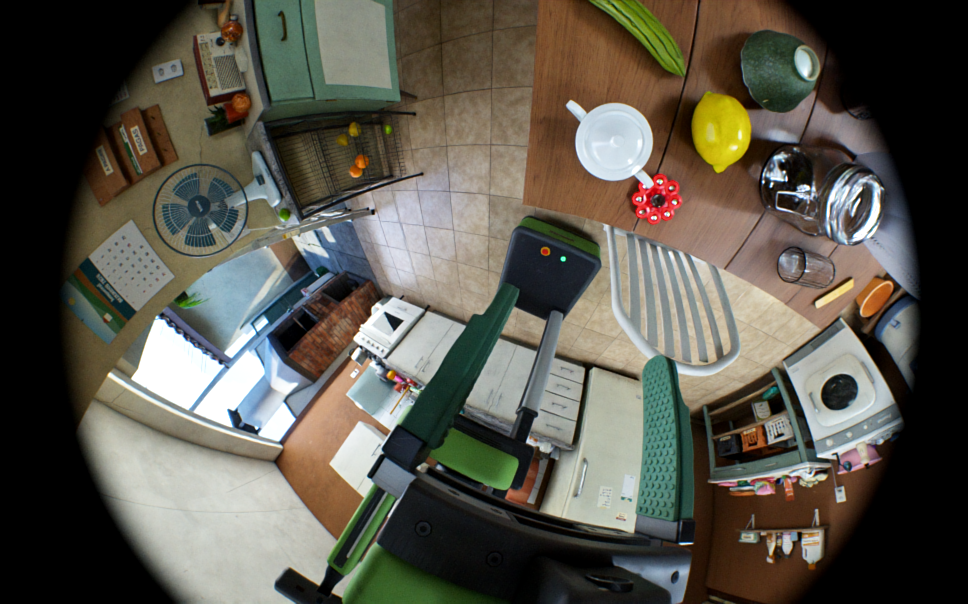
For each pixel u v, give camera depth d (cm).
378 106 65.3
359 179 99.1
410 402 191.6
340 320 218.2
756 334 70.5
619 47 10.1
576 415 135.9
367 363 222.5
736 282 65.3
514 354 178.2
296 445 136.4
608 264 103.4
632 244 50.5
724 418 117.7
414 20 39.0
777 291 16.2
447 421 6.0
